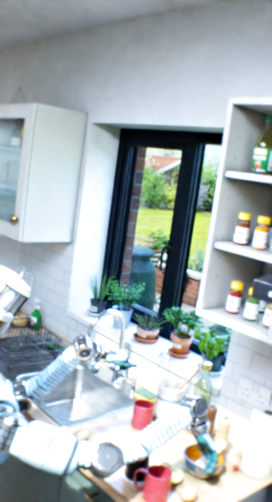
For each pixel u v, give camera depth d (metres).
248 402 1.865
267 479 1.660
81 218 2.720
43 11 2.394
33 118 2.443
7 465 2.189
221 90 1.962
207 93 2.018
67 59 2.792
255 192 1.684
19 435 1.307
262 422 1.638
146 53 2.291
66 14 2.409
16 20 2.612
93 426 1.895
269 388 1.803
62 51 2.831
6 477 2.203
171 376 2.189
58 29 2.725
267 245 1.663
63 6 2.278
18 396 1.786
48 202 2.606
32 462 1.297
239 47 1.886
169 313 2.214
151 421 1.925
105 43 2.525
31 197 2.536
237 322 1.542
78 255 2.762
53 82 2.904
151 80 2.269
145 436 1.403
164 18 2.195
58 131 2.549
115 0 2.106
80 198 2.703
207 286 1.626
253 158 1.577
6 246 3.364
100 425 1.910
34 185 2.531
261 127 1.632
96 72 2.585
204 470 1.578
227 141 1.537
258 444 1.650
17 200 2.553
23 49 3.186
